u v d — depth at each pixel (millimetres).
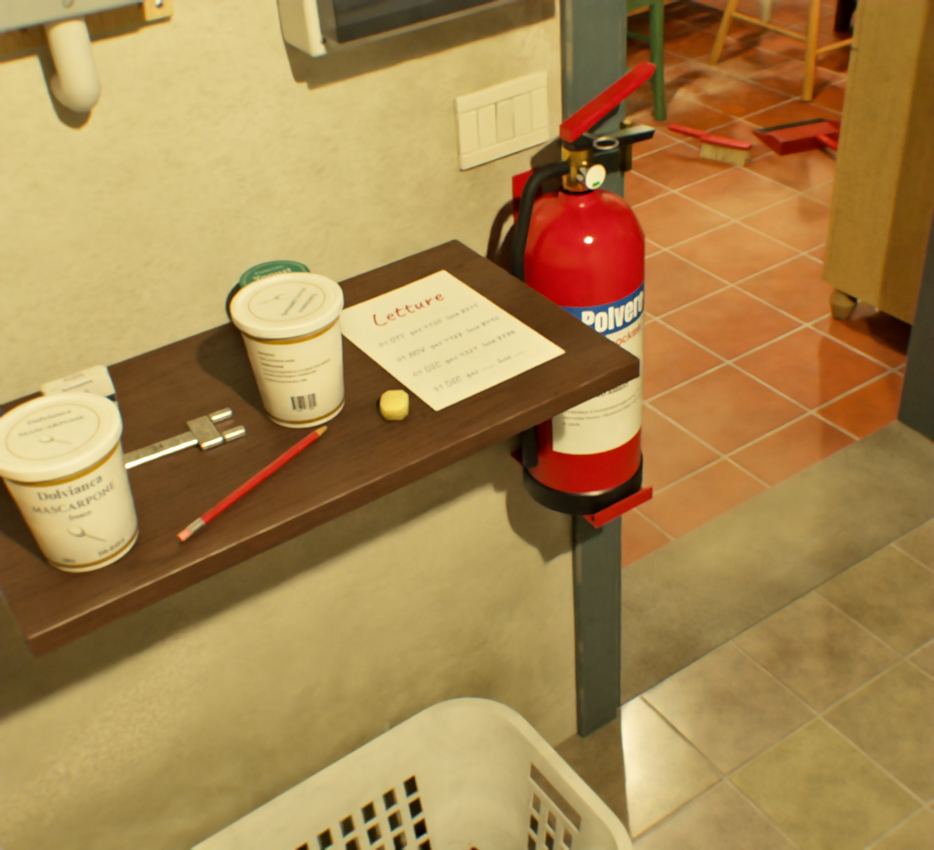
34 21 931
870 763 1878
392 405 1059
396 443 1035
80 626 894
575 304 1281
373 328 1193
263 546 960
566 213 1268
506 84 1278
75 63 972
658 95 3947
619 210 1278
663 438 2585
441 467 1034
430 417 1064
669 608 2170
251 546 952
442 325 1190
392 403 1061
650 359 2839
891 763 1876
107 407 908
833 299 2901
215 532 954
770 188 3535
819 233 3290
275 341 1001
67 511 883
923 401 2501
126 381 1144
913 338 2460
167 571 921
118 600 903
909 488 2399
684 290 3090
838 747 1905
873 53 2538
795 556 2260
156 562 930
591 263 1256
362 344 1169
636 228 1287
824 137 3665
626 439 1408
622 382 1120
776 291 3055
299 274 1063
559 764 1584
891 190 2628
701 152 3739
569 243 1254
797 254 3205
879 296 2768
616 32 1320
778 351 2831
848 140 2677
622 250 1266
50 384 1066
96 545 913
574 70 1311
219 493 995
